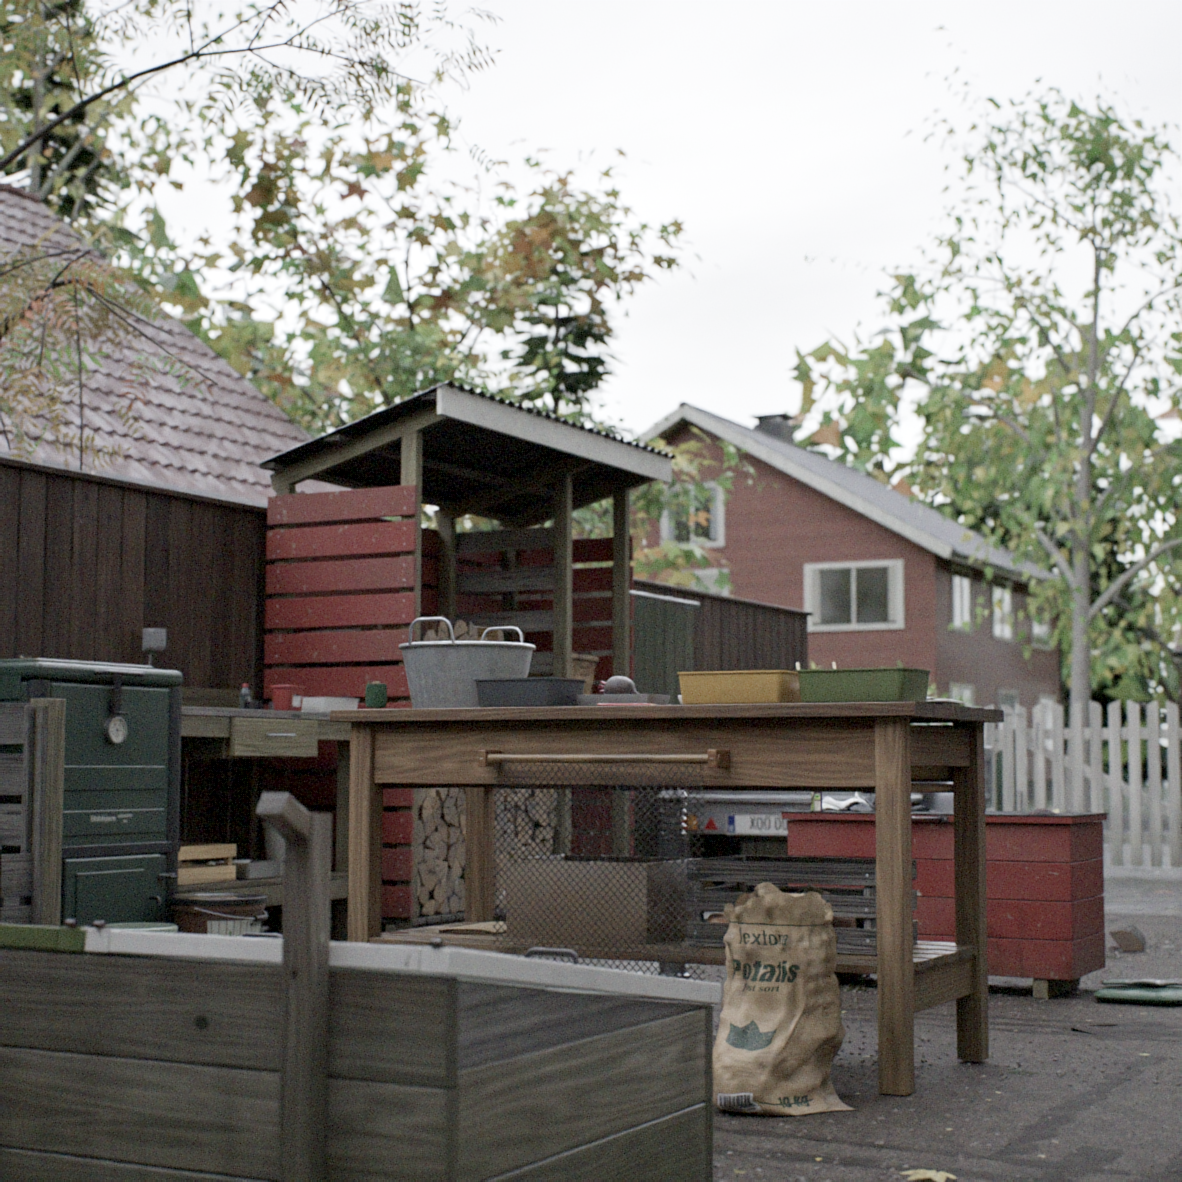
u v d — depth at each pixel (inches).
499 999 99.36
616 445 343.77
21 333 293.01
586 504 365.77
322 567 304.47
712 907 175.27
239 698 284.55
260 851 308.81
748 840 436.75
